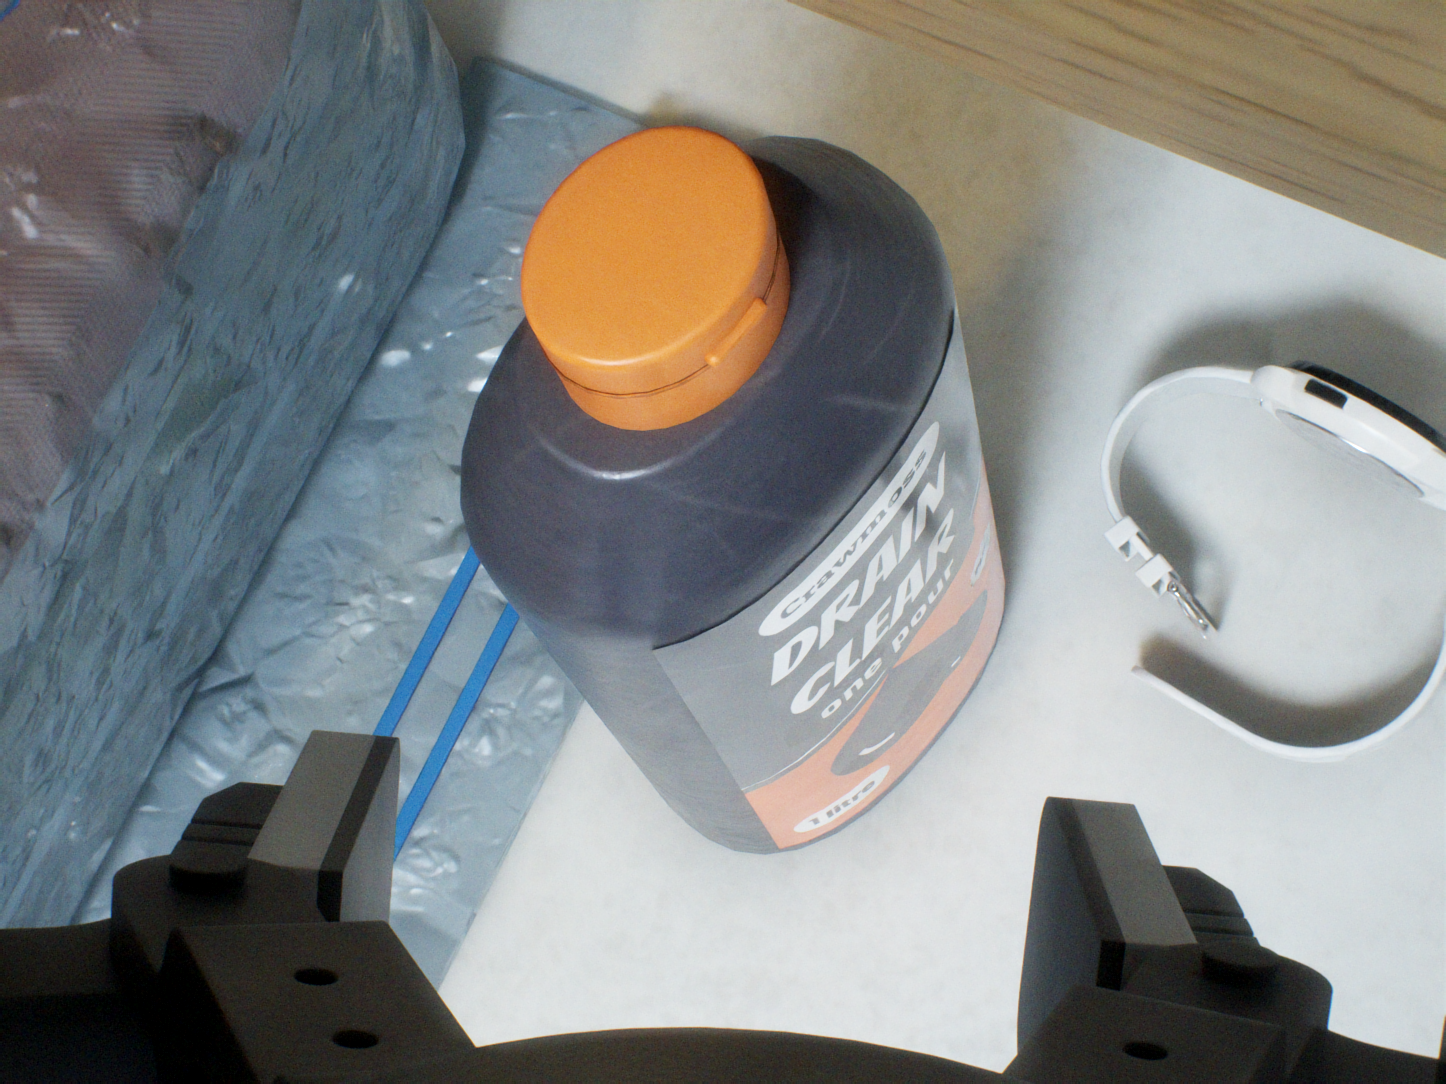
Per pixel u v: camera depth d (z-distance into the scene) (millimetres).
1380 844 631
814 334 445
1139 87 260
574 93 705
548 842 657
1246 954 191
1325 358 661
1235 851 635
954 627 591
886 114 692
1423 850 629
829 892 645
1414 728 636
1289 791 636
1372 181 256
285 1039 153
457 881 657
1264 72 253
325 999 159
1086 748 645
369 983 162
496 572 471
